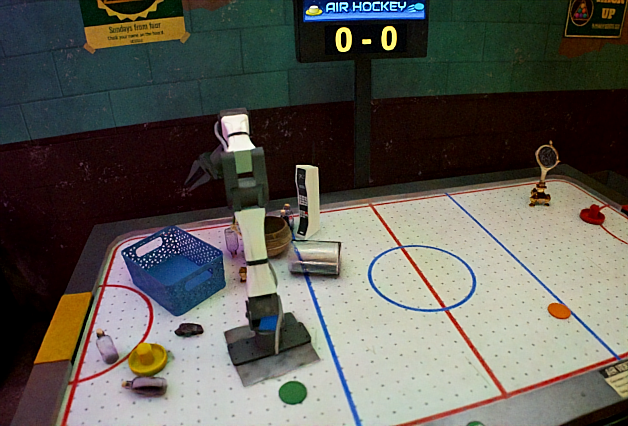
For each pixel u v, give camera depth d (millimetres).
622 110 2402
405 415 827
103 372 936
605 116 2393
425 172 2290
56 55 1594
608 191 1638
